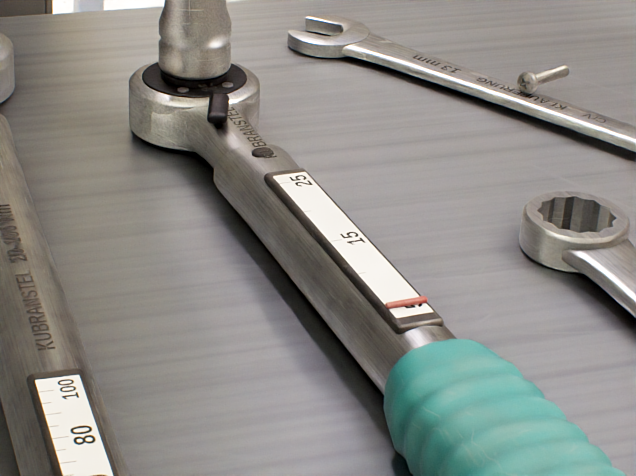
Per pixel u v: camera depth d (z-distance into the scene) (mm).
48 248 426
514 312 441
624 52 608
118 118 534
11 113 533
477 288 451
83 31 597
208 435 384
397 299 396
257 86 521
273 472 373
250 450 380
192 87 513
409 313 391
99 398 364
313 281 420
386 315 391
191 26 504
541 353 423
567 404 404
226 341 420
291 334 425
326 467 376
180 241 465
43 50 580
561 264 459
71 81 558
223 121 491
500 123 547
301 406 397
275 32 607
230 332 424
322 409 396
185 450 379
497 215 489
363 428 390
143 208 481
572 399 406
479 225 483
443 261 463
